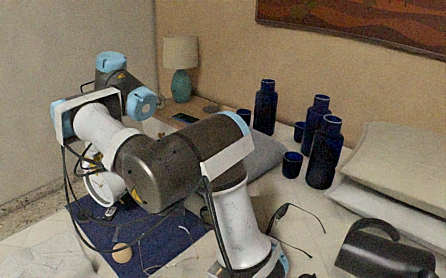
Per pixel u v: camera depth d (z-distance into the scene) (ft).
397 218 2.189
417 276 1.161
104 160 1.038
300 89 4.236
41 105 4.622
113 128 1.122
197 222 2.461
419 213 2.104
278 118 4.709
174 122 4.603
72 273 1.696
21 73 4.127
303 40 3.909
